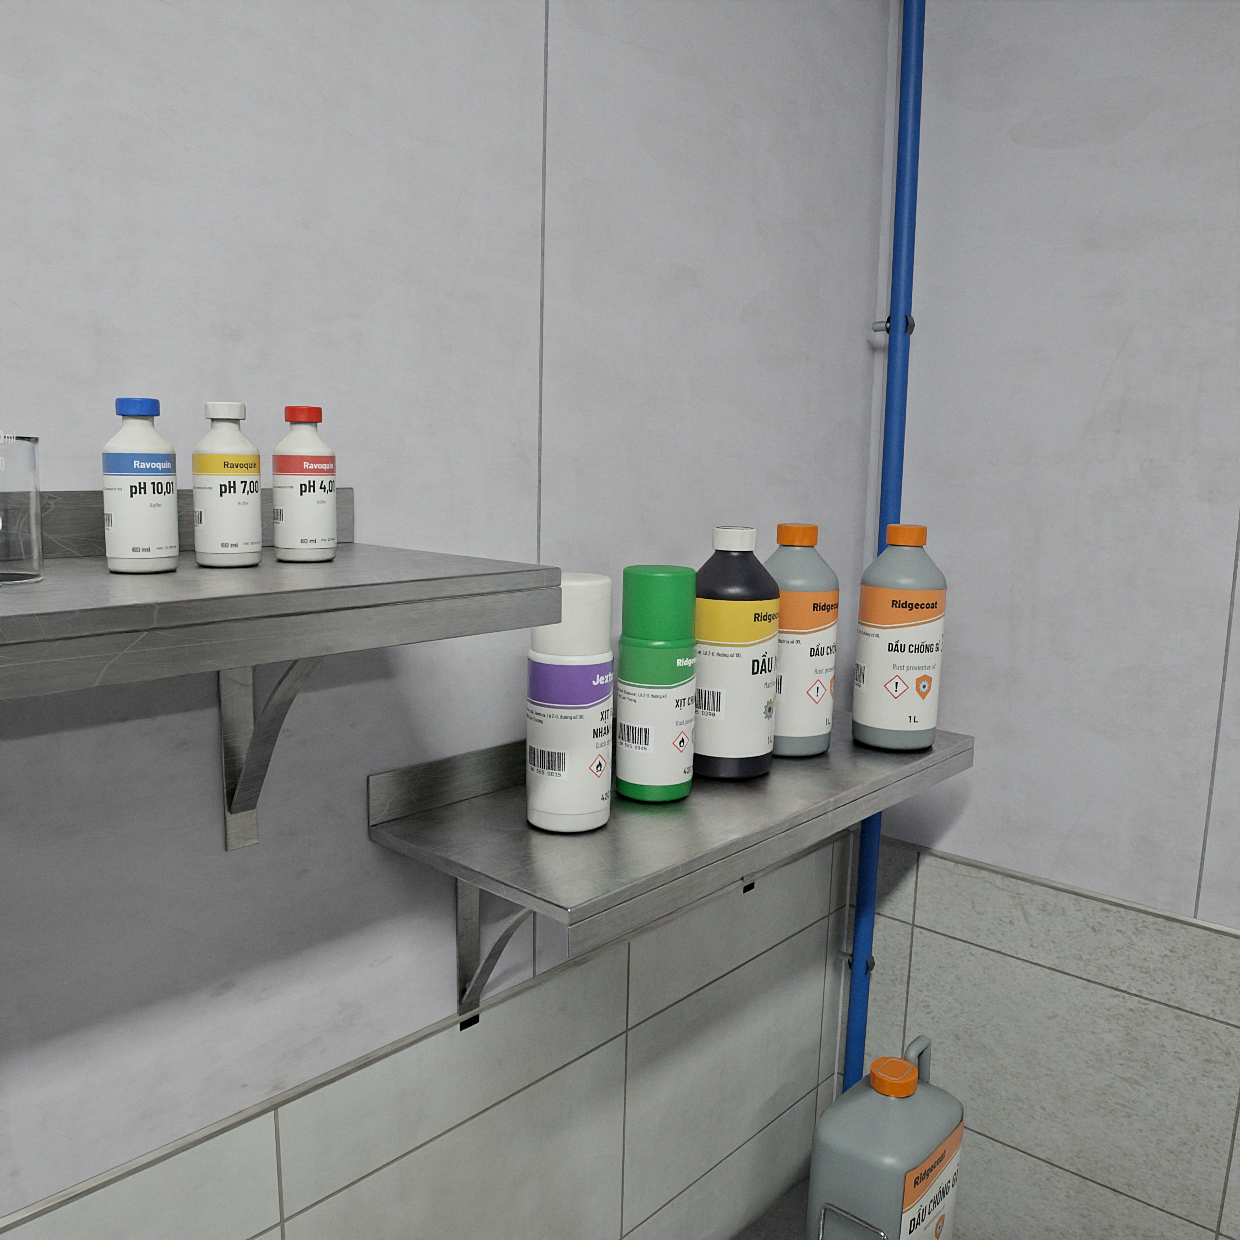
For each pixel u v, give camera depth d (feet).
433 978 2.919
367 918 2.725
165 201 2.123
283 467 2.020
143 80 2.056
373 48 2.435
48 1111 2.150
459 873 2.458
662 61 3.175
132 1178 2.296
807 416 3.996
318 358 2.433
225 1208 2.484
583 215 3.007
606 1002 3.487
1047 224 3.832
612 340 3.157
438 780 2.835
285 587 1.677
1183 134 3.495
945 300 4.122
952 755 3.603
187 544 2.237
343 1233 2.764
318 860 2.593
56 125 1.947
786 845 2.849
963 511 4.161
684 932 3.772
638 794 2.925
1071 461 3.864
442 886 2.906
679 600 2.857
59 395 2.017
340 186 2.419
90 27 1.967
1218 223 3.456
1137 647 3.772
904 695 3.471
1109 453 3.771
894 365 4.076
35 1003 2.109
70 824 2.128
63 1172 2.186
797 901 4.347
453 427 2.751
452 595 1.890
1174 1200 3.833
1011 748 4.122
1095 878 3.947
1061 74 3.738
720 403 3.585
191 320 2.196
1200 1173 3.764
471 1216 3.124
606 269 3.102
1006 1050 4.236
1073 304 3.801
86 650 1.419
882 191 4.218
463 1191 3.087
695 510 3.551
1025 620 4.038
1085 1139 4.046
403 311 2.592
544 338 2.952
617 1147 3.628
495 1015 3.104
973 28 3.930
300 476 2.018
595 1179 3.556
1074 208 3.762
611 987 3.498
